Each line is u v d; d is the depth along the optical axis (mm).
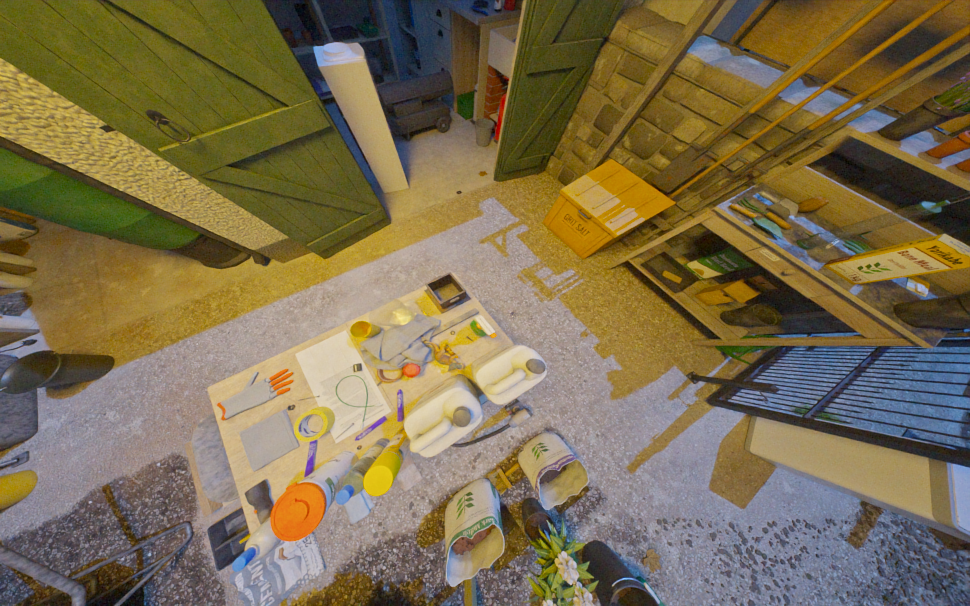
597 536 1165
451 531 977
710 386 1482
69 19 539
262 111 875
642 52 1207
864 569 1147
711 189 1319
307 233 1464
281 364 684
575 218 1641
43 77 572
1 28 503
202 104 768
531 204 2083
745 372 1463
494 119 2255
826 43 799
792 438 1207
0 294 1583
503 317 1630
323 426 591
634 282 1782
